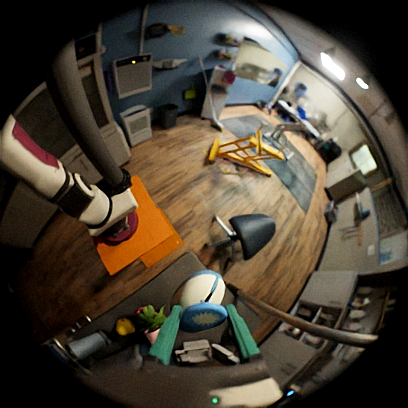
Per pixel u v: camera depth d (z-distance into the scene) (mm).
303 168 2187
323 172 2592
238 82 1654
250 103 2635
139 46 336
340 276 776
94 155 167
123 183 304
